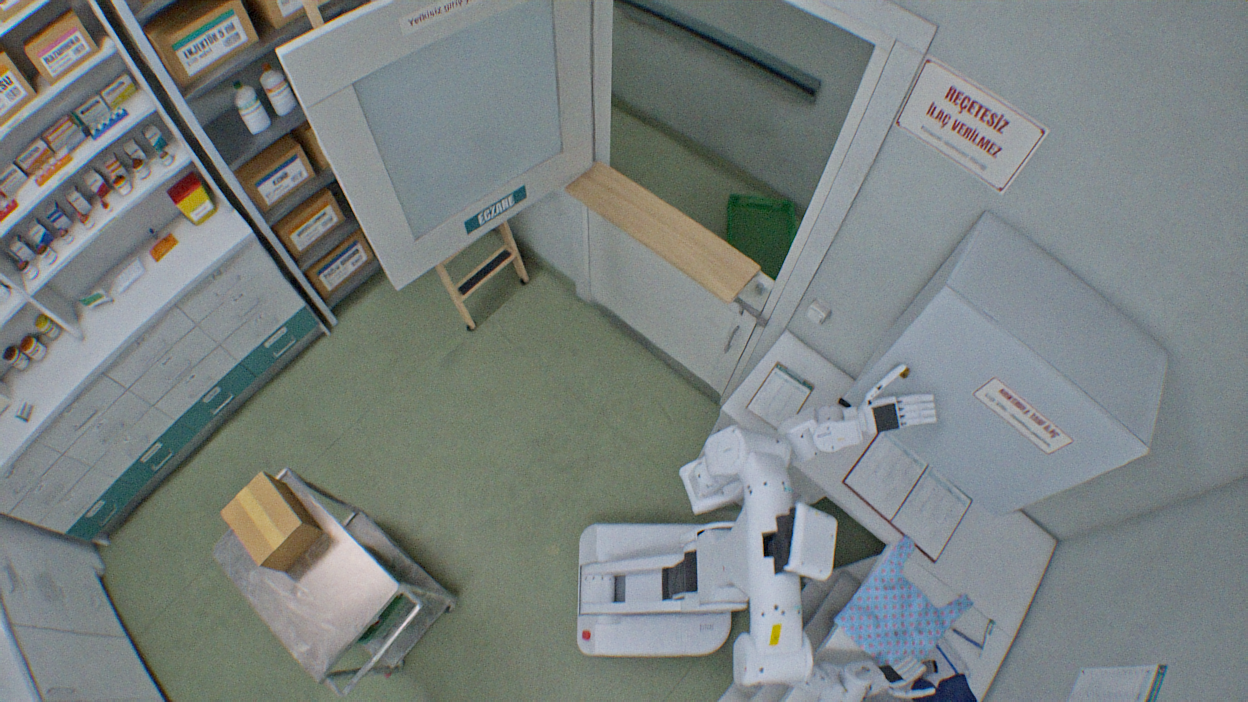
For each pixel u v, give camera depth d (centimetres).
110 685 169.5
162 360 210.8
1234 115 61.6
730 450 119.2
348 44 112.1
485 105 157.2
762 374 192.6
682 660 226.4
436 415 277.9
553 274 318.0
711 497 139.1
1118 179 86.3
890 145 122.3
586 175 212.3
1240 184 67.0
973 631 150.6
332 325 300.7
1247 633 69.0
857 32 106.8
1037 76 86.4
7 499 167.8
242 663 214.9
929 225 129.4
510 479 263.8
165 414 227.2
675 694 219.4
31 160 145.5
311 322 277.9
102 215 173.2
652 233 199.3
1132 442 87.3
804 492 188.1
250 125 197.2
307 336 290.7
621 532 216.8
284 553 154.4
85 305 189.6
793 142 306.3
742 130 327.0
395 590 158.6
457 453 269.0
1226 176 68.5
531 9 142.0
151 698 187.0
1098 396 91.5
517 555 247.0
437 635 228.4
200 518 246.0
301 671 216.1
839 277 165.7
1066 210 99.3
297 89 111.1
